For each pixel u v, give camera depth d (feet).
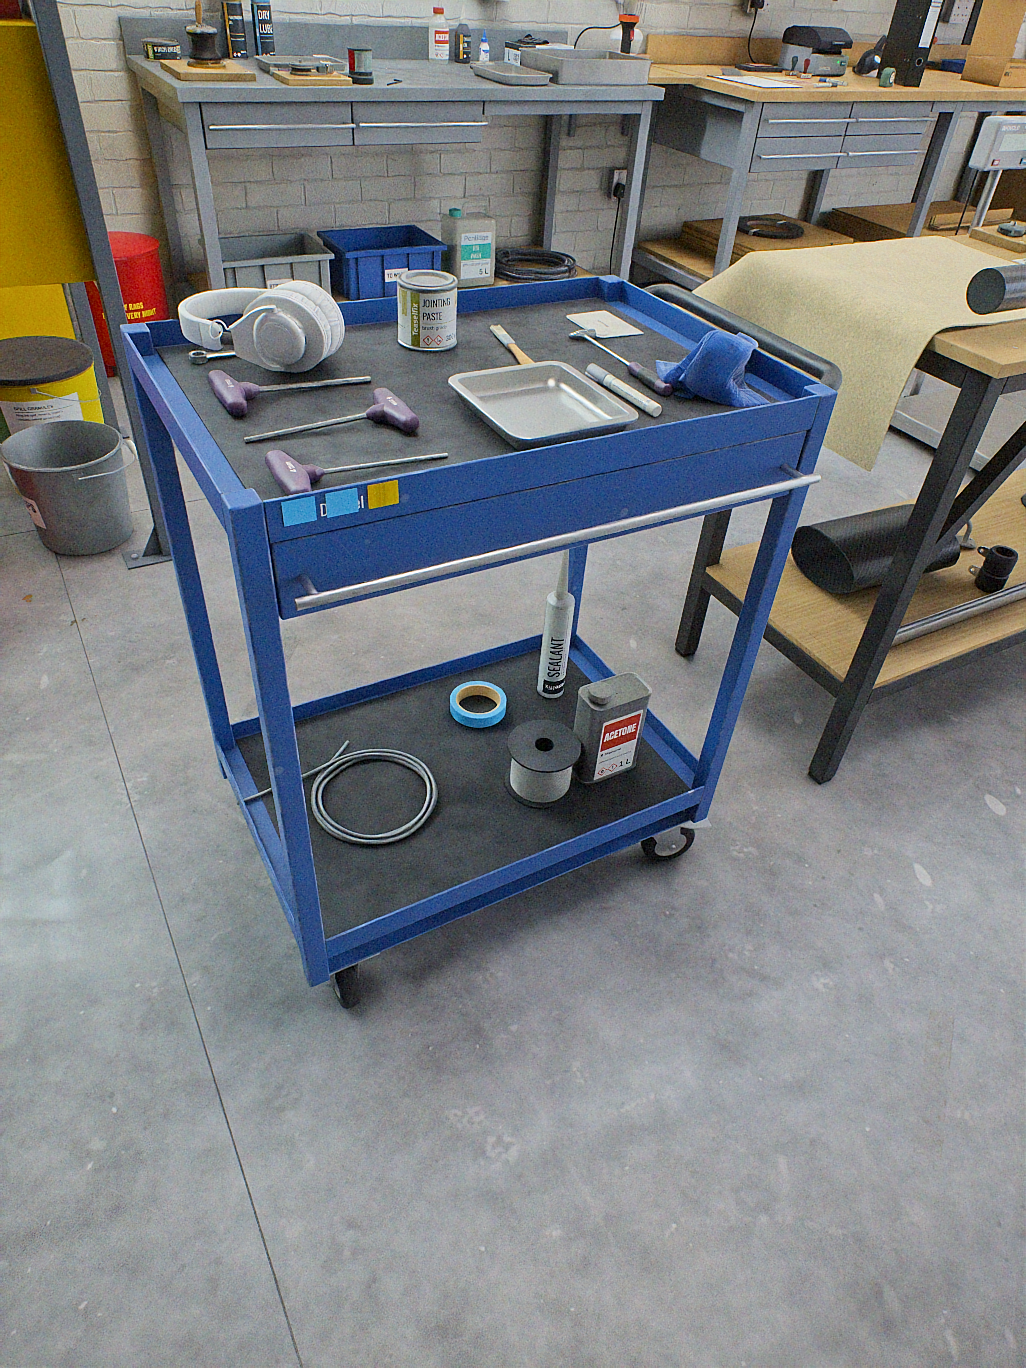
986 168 9.101
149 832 5.259
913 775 6.055
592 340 3.846
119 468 7.162
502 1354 3.441
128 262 9.441
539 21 11.304
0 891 4.883
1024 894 5.333
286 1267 3.616
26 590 6.998
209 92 8.161
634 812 4.746
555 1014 4.541
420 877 4.331
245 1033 4.357
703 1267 3.713
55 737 5.800
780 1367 3.468
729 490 3.445
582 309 4.246
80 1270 3.561
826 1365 3.483
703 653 6.949
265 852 4.277
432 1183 3.893
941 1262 3.786
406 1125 4.074
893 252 5.302
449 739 5.080
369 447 2.988
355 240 11.055
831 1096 4.308
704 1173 3.999
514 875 4.377
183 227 10.726
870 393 4.497
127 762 5.674
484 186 12.224
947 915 5.178
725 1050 4.453
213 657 4.492
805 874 5.340
